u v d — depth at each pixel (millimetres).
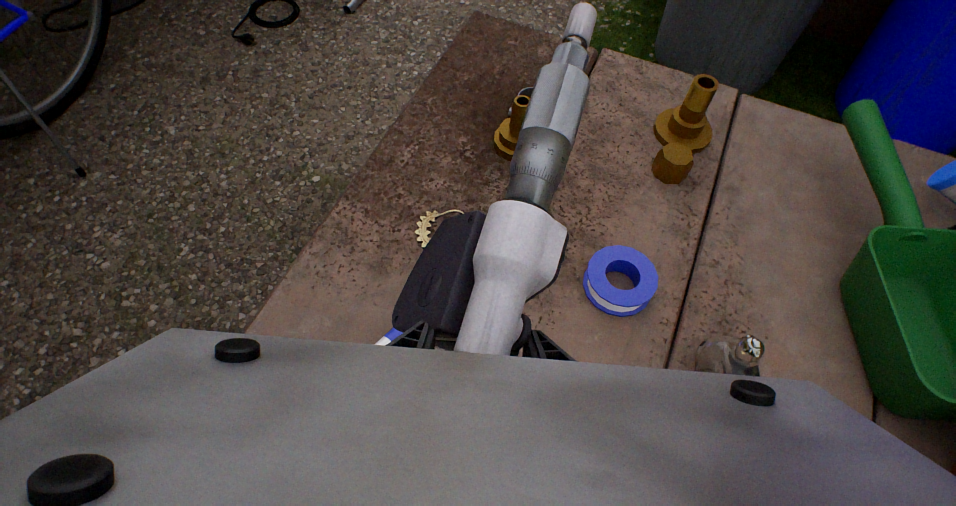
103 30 1651
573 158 494
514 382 82
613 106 529
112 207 1478
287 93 1729
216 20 1886
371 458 58
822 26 1988
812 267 448
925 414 367
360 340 394
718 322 418
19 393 1217
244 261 1417
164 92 1702
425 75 1805
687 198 478
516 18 1982
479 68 545
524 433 66
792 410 80
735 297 430
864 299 399
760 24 1585
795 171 500
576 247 445
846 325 422
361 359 85
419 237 438
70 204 1475
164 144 1598
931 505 59
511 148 480
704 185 486
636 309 417
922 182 502
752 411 79
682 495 56
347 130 1665
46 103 1573
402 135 495
